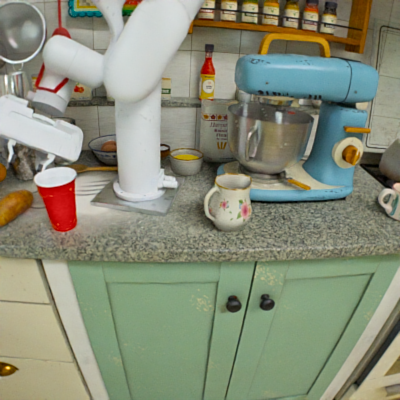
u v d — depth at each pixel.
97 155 0.825
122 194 0.669
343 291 0.703
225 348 0.760
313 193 0.710
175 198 0.715
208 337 0.741
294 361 0.845
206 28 0.869
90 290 0.621
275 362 0.836
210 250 0.557
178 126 0.944
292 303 0.704
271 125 0.617
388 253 0.607
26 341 0.701
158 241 0.569
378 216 0.693
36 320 0.661
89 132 0.927
